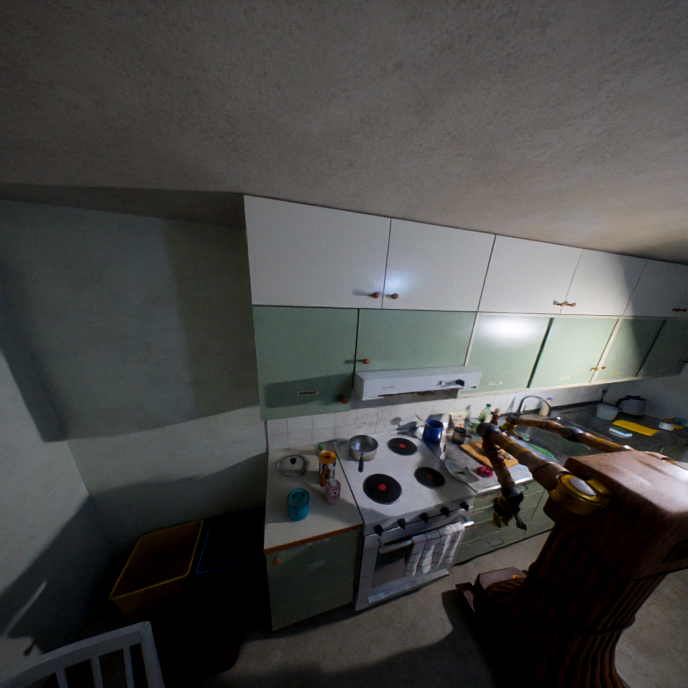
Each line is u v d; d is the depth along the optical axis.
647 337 1.565
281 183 0.607
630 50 0.278
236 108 0.378
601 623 0.740
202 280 0.992
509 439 0.882
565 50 0.281
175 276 0.960
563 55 0.286
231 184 0.620
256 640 1.048
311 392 0.937
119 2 0.248
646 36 0.264
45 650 0.919
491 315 1.081
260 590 1.231
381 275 0.860
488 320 1.110
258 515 1.455
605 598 0.707
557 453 1.630
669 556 0.605
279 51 0.291
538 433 1.782
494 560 1.415
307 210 0.721
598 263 1.167
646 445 1.537
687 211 0.697
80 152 0.504
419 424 1.655
